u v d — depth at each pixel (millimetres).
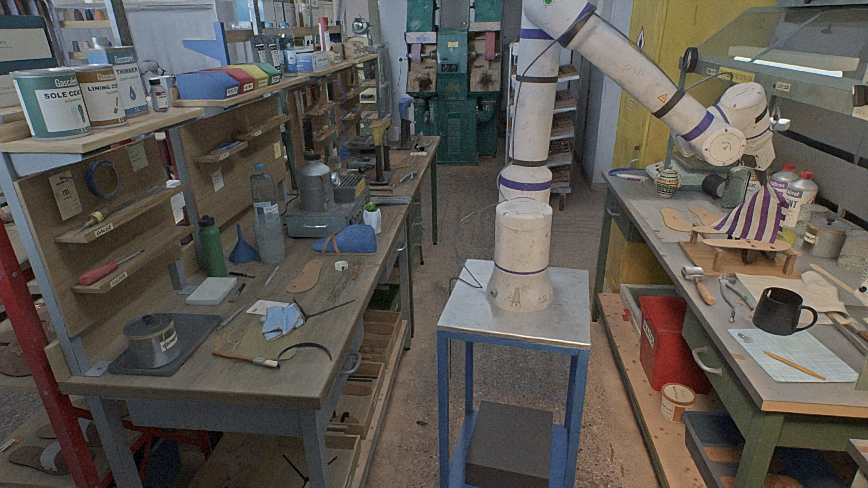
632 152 2872
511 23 7103
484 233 4304
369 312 2677
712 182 2266
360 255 1895
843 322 1336
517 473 1645
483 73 5946
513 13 7051
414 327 3012
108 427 1350
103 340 1387
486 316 1458
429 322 3057
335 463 1840
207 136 1783
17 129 1081
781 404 1093
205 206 1781
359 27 6263
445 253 3954
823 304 1385
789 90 1360
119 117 1201
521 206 1460
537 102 1462
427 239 4215
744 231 1667
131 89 1301
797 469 1769
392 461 2103
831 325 1341
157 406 1359
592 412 2336
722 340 1289
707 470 1696
